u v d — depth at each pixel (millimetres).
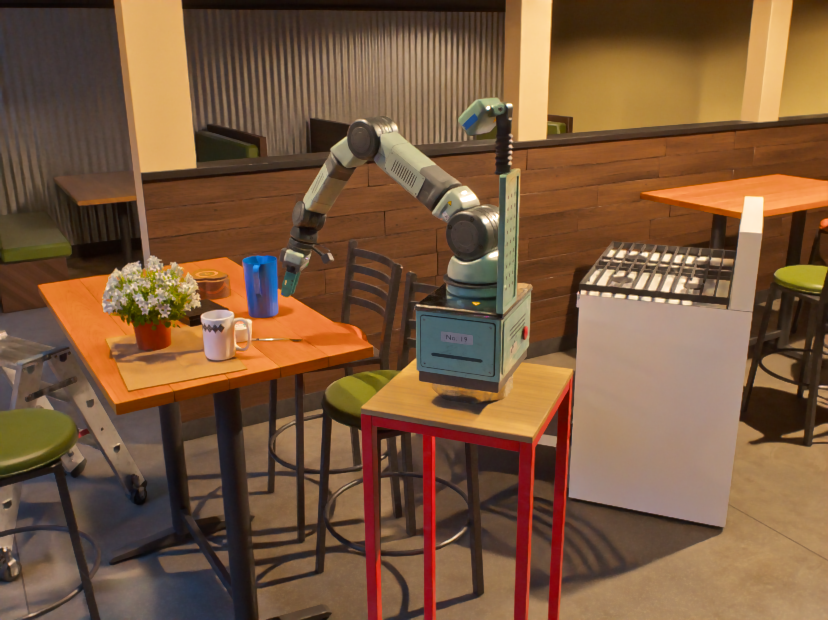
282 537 3192
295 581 2928
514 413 1837
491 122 1701
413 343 2900
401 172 1929
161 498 3477
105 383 2029
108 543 3164
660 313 3035
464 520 3292
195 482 3602
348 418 2510
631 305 3069
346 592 2866
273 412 3374
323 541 2926
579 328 3176
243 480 2403
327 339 2316
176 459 3032
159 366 2125
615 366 3164
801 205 4150
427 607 2462
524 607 1862
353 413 2512
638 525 3243
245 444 3941
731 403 3030
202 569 3001
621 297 3087
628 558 3036
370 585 2023
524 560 1825
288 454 3840
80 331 2404
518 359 1956
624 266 3409
